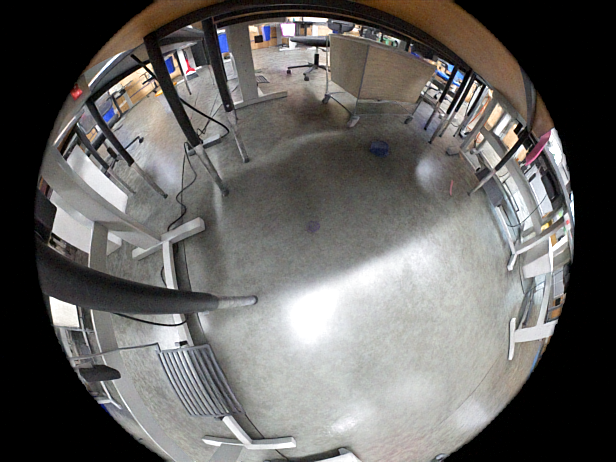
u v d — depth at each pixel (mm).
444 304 509
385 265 584
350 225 645
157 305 116
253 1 96
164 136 937
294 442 257
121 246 579
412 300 528
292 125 888
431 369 394
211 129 904
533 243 331
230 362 436
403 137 895
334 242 618
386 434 254
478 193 758
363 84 620
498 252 585
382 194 705
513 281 488
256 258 591
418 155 833
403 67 505
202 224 608
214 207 670
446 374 363
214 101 1100
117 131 1328
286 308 526
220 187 636
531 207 353
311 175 735
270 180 723
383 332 487
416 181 747
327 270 578
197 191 705
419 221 657
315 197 690
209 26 162
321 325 505
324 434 296
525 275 453
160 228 628
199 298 204
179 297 159
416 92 697
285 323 506
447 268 570
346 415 344
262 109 977
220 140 824
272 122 903
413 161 807
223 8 89
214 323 492
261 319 509
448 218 668
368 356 453
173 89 231
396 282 558
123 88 1153
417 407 309
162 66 154
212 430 254
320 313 521
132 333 407
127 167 836
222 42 1398
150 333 432
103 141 498
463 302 500
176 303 149
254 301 497
